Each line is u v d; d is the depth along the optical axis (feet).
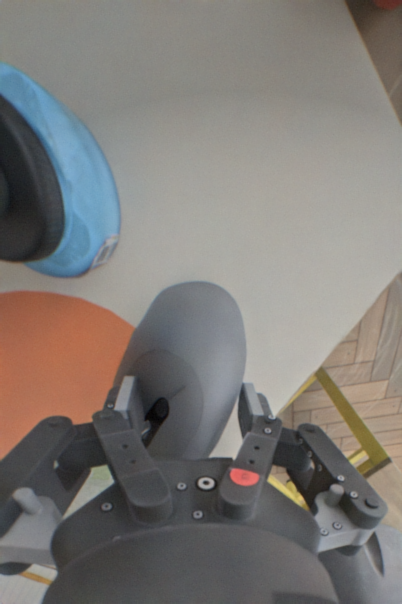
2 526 0.265
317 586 0.180
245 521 0.285
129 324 0.531
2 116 0.237
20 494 0.275
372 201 0.438
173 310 0.444
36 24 0.321
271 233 0.456
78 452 0.375
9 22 0.319
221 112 0.371
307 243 0.467
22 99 0.284
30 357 0.559
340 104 0.373
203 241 0.457
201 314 0.438
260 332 0.555
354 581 1.634
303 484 0.431
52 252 0.328
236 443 0.732
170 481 0.315
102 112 0.365
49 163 0.282
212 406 0.453
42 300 0.497
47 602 0.168
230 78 0.354
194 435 0.469
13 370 0.574
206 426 0.464
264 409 0.472
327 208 0.440
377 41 0.347
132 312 0.518
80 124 0.341
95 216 0.350
